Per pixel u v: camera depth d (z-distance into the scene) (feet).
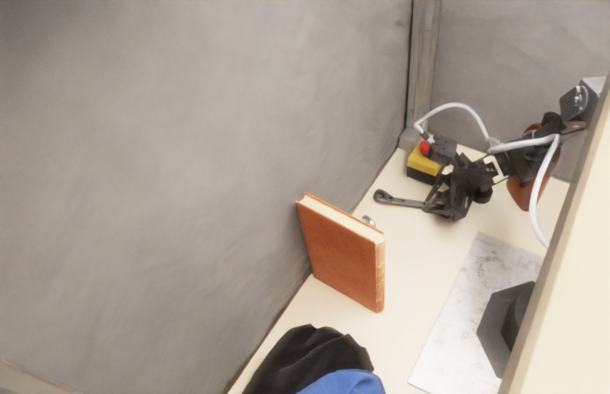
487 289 2.633
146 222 1.343
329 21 1.834
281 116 1.771
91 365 1.348
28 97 0.926
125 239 1.302
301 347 2.385
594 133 0.325
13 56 0.874
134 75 1.121
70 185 1.082
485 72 2.796
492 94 2.898
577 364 0.221
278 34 1.547
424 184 3.116
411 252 2.794
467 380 2.325
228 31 1.352
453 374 2.339
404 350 2.435
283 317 2.513
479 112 3.051
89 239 1.190
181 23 1.182
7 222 0.983
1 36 0.846
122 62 1.078
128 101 1.128
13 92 0.900
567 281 0.247
